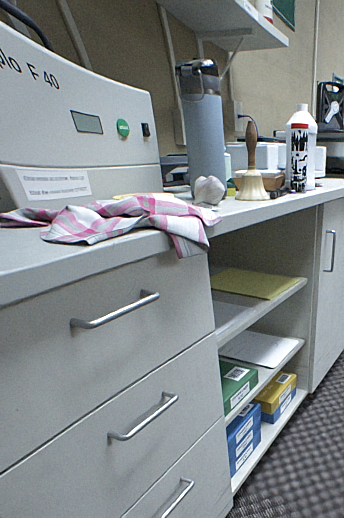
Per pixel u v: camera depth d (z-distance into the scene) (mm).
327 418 1546
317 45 2114
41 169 568
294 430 1475
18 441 411
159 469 677
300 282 1216
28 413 415
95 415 510
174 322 617
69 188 612
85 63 972
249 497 1189
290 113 2012
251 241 1277
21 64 544
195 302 657
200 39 1292
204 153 739
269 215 779
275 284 1171
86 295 452
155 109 1189
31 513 447
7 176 534
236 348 1295
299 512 1143
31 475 436
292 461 1328
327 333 1517
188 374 689
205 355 725
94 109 624
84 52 970
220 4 1092
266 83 1729
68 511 501
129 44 1082
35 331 401
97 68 1009
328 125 1647
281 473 1278
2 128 526
